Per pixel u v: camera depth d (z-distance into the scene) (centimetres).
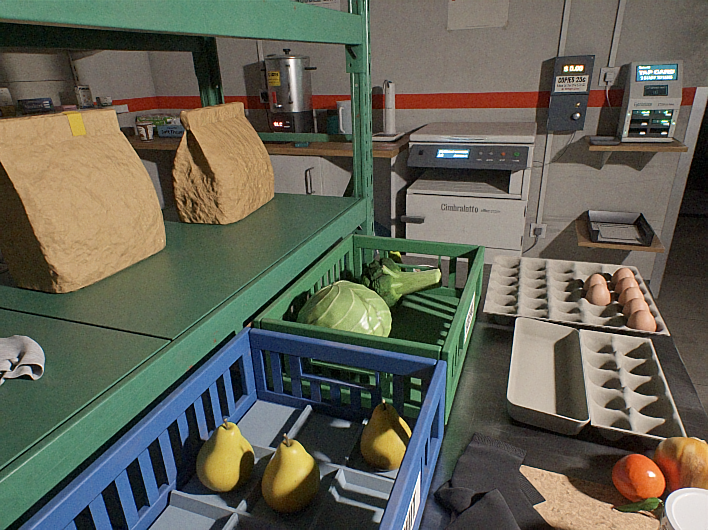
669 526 41.8
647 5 222.5
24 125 69.1
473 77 258.2
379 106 281.3
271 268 79.5
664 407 66.3
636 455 54.5
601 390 69.9
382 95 278.3
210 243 91.8
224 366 62.9
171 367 58.0
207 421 104.7
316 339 64.7
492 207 220.6
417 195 230.9
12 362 53.2
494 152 212.3
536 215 273.9
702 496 44.2
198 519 52.9
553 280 103.1
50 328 63.3
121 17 46.2
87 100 245.4
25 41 79.7
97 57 286.8
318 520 50.9
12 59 237.5
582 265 109.8
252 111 311.0
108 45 94.2
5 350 54.9
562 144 255.6
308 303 75.6
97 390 50.7
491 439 64.2
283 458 51.6
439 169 273.0
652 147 213.1
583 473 59.0
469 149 216.8
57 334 61.8
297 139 123.9
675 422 62.4
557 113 239.3
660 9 221.4
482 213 223.3
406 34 261.7
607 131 246.3
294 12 76.6
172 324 63.1
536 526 51.9
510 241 223.7
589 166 255.2
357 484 56.3
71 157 74.1
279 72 262.6
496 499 52.6
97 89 288.8
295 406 69.7
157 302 69.2
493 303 94.2
